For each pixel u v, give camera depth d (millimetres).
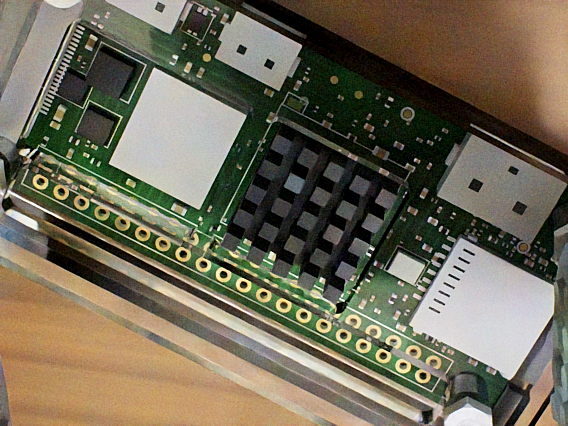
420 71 139
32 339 155
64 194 144
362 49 138
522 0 136
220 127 138
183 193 140
